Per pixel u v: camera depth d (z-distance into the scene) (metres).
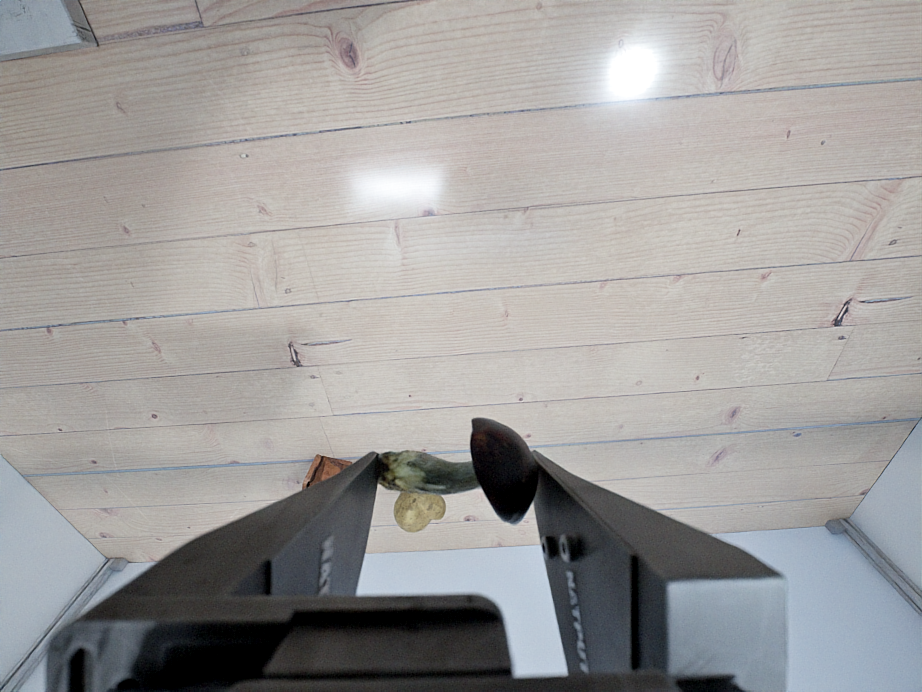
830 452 0.547
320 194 0.360
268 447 0.536
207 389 0.481
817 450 0.545
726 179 0.354
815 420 0.514
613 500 0.084
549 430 0.520
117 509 0.611
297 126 0.330
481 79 0.313
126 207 0.365
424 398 0.490
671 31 0.296
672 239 0.384
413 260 0.394
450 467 0.118
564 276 0.404
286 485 0.578
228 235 0.380
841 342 0.448
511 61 0.307
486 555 0.653
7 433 0.522
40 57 0.302
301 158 0.344
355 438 0.527
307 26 0.294
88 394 0.485
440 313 0.426
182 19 0.291
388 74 0.311
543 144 0.339
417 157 0.344
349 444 0.533
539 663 0.510
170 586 0.052
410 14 0.291
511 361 0.461
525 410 0.501
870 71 0.309
